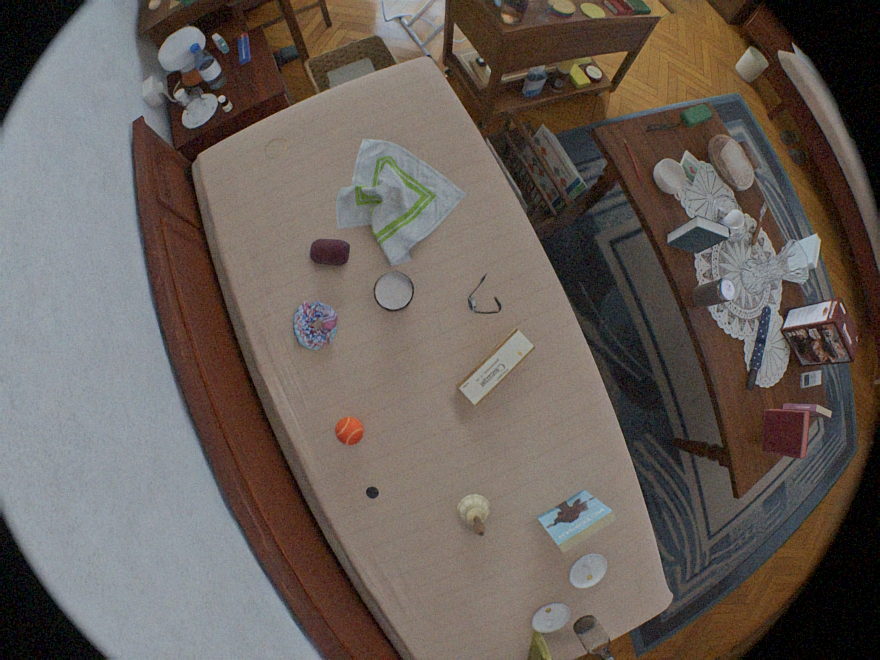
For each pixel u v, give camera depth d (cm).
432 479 96.5
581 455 96.8
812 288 152.6
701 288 98.9
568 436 97.4
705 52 170.4
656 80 165.9
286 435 97.6
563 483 96.1
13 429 28.3
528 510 95.4
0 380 28.5
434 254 102.7
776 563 135.4
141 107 92.4
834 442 142.1
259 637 54.5
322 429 97.9
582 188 123.5
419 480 96.5
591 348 150.1
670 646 132.3
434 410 98.5
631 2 104.8
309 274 102.3
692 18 174.5
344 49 142.9
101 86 68.0
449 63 152.2
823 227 157.7
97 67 65.6
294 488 98.5
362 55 150.8
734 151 102.0
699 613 133.8
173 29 99.2
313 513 97.3
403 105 107.7
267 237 103.4
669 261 105.5
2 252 33.0
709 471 143.5
